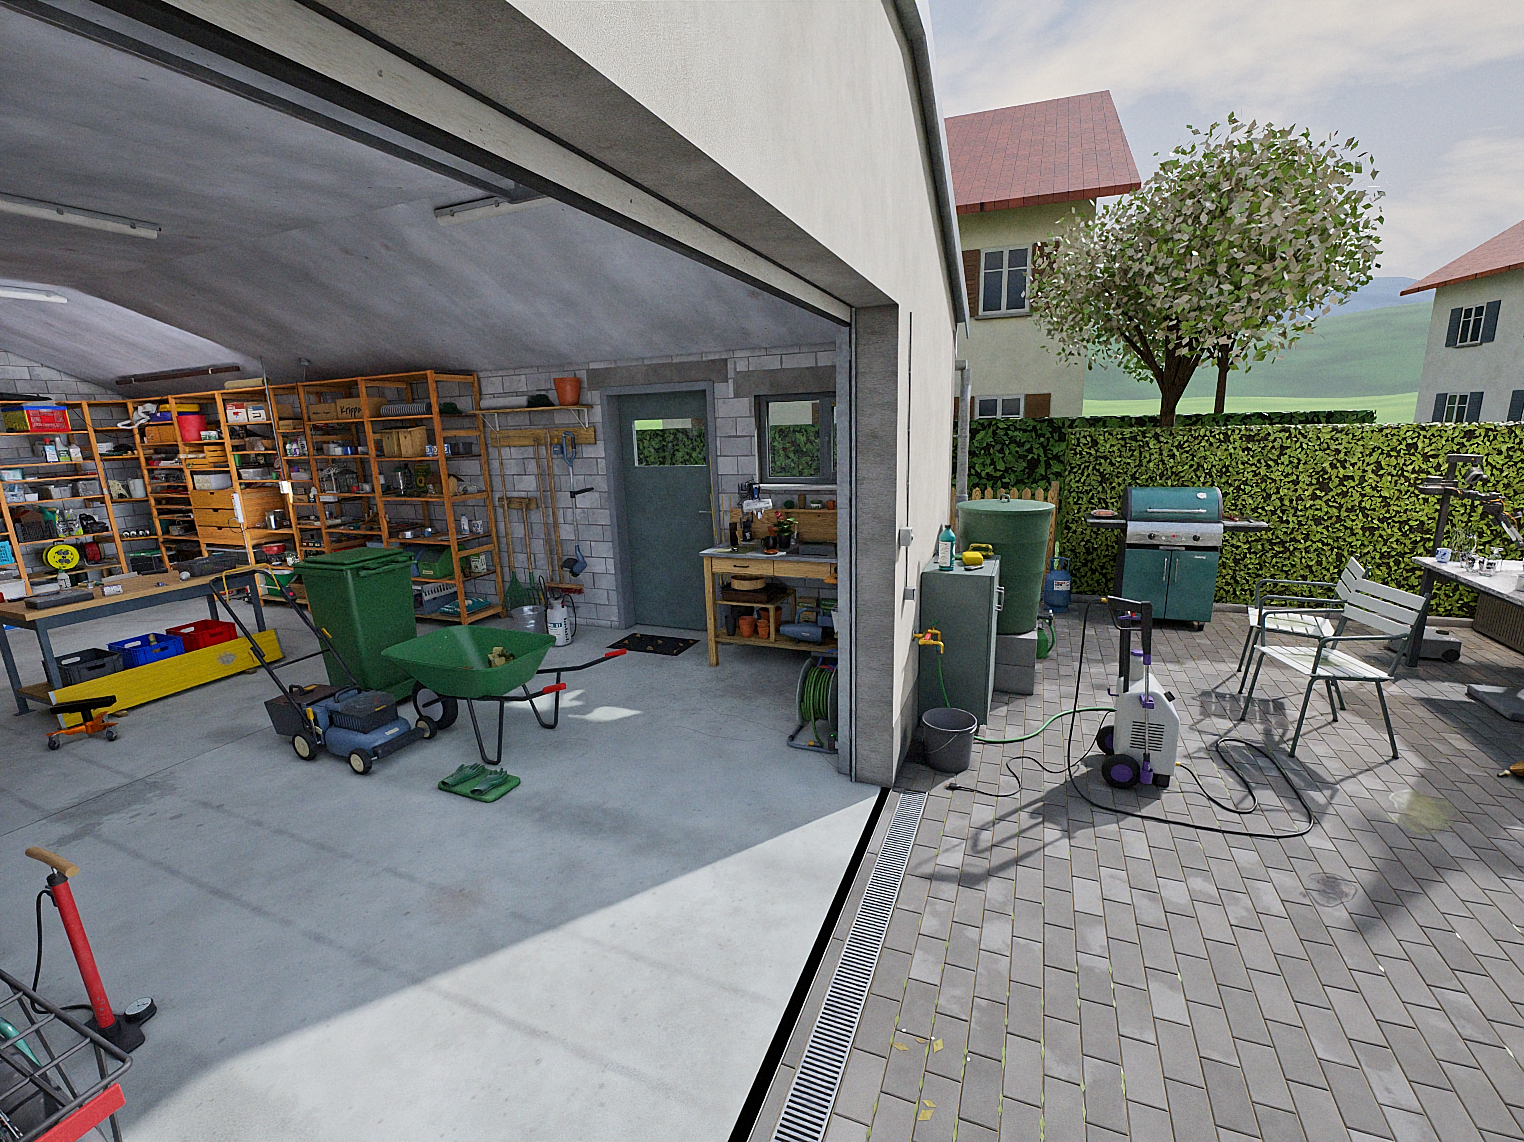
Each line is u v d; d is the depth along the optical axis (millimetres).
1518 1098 1615
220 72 2297
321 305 5009
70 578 7141
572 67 841
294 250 4323
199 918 2424
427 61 811
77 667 4246
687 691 4424
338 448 6054
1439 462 5058
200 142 2832
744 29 1236
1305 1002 1930
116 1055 842
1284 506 5509
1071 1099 1685
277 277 4685
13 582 6390
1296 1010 1909
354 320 5180
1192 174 6744
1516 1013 1849
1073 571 6270
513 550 6136
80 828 3014
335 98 757
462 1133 1648
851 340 2771
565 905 2457
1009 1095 1703
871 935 2273
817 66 1621
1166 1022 1890
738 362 4886
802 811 3013
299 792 3293
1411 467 5123
